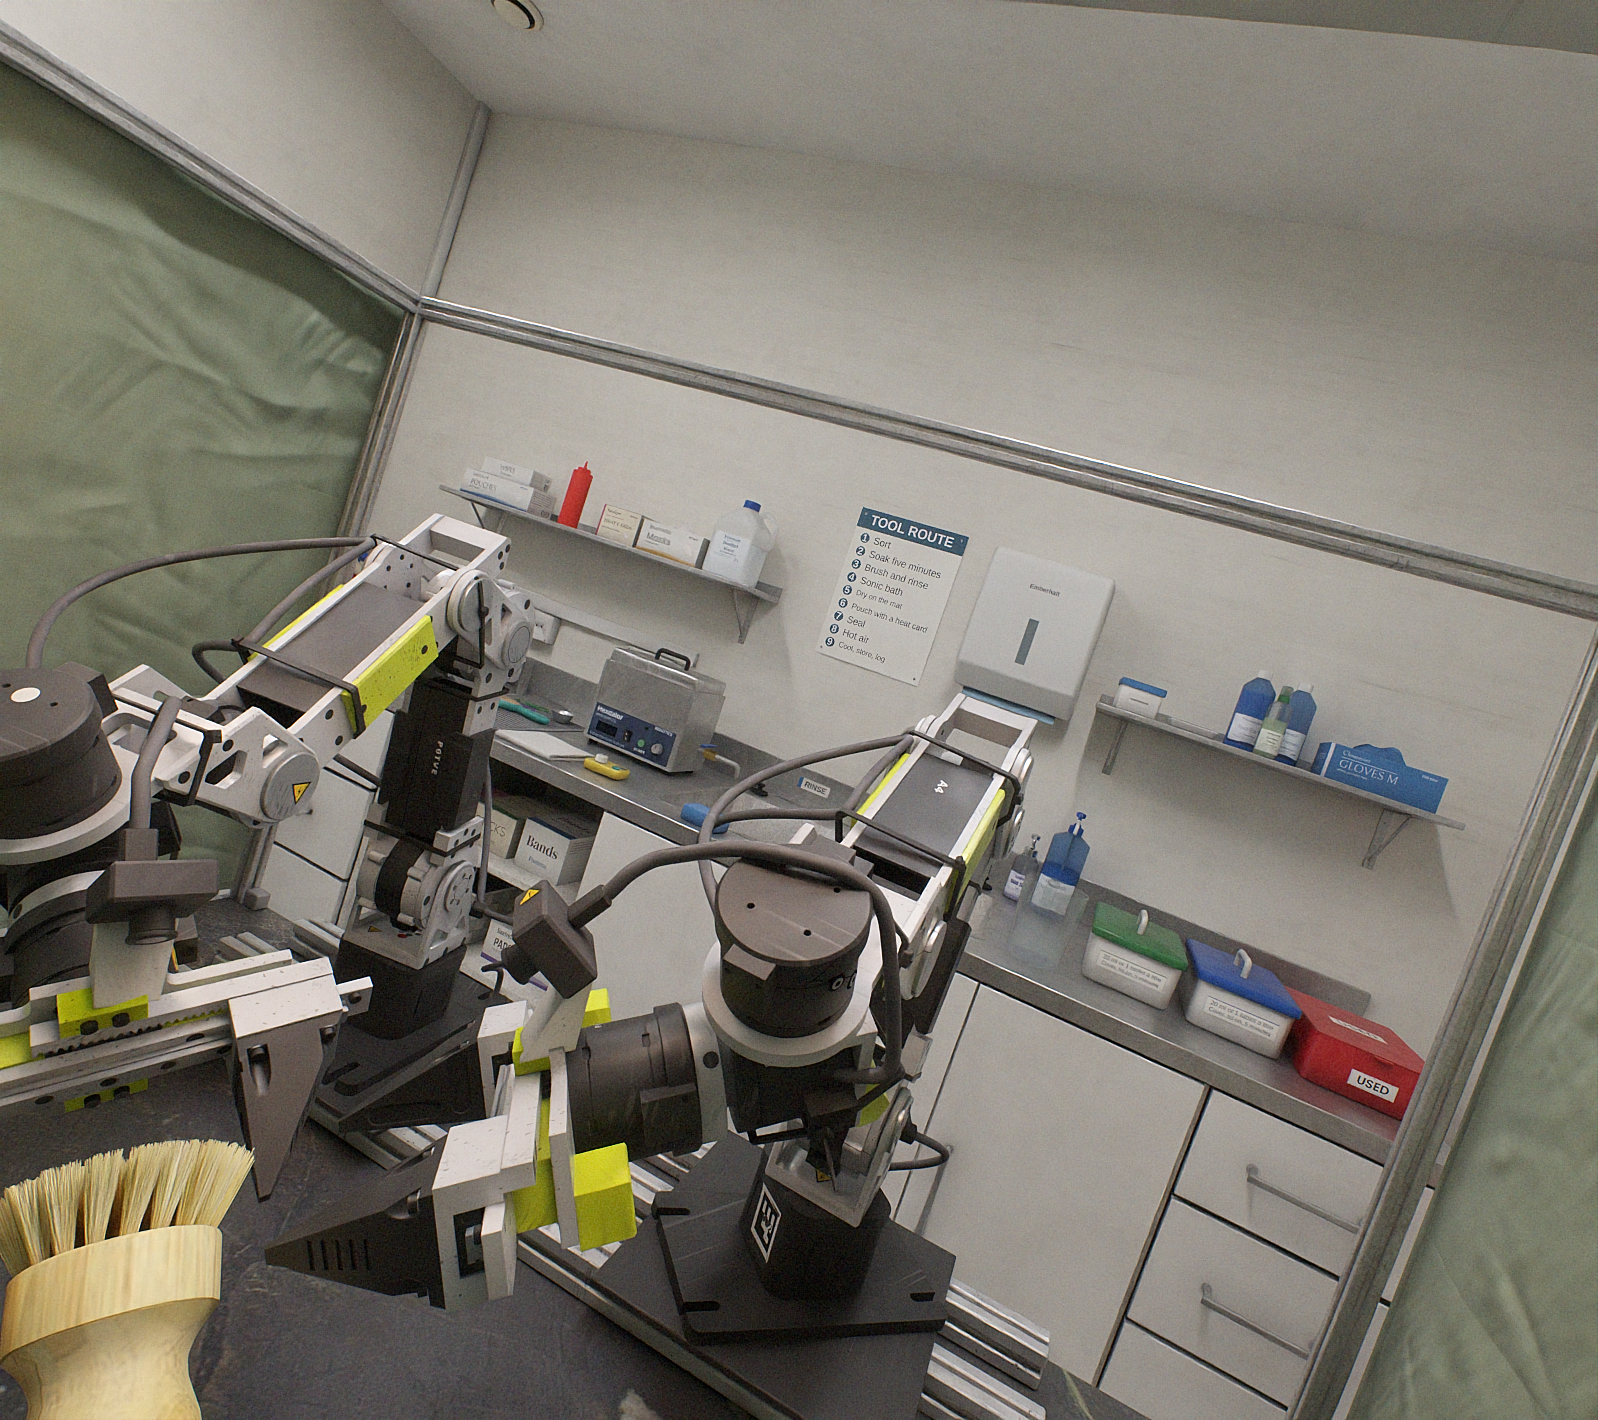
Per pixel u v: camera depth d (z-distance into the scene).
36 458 0.666
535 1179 0.276
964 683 2.030
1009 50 1.717
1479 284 1.808
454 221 2.700
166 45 1.912
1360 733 1.839
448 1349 0.521
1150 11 0.255
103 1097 0.368
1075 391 2.071
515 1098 0.320
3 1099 0.327
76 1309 0.273
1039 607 1.947
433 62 2.489
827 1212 0.594
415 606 0.576
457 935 0.772
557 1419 0.501
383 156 2.446
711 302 2.409
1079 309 2.077
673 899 1.645
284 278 0.795
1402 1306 0.597
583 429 2.528
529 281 2.620
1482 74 1.413
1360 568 1.855
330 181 2.336
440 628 0.594
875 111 2.052
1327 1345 0.607
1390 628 1.831
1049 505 2.078
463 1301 0.266
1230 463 1.950
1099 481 0.681
